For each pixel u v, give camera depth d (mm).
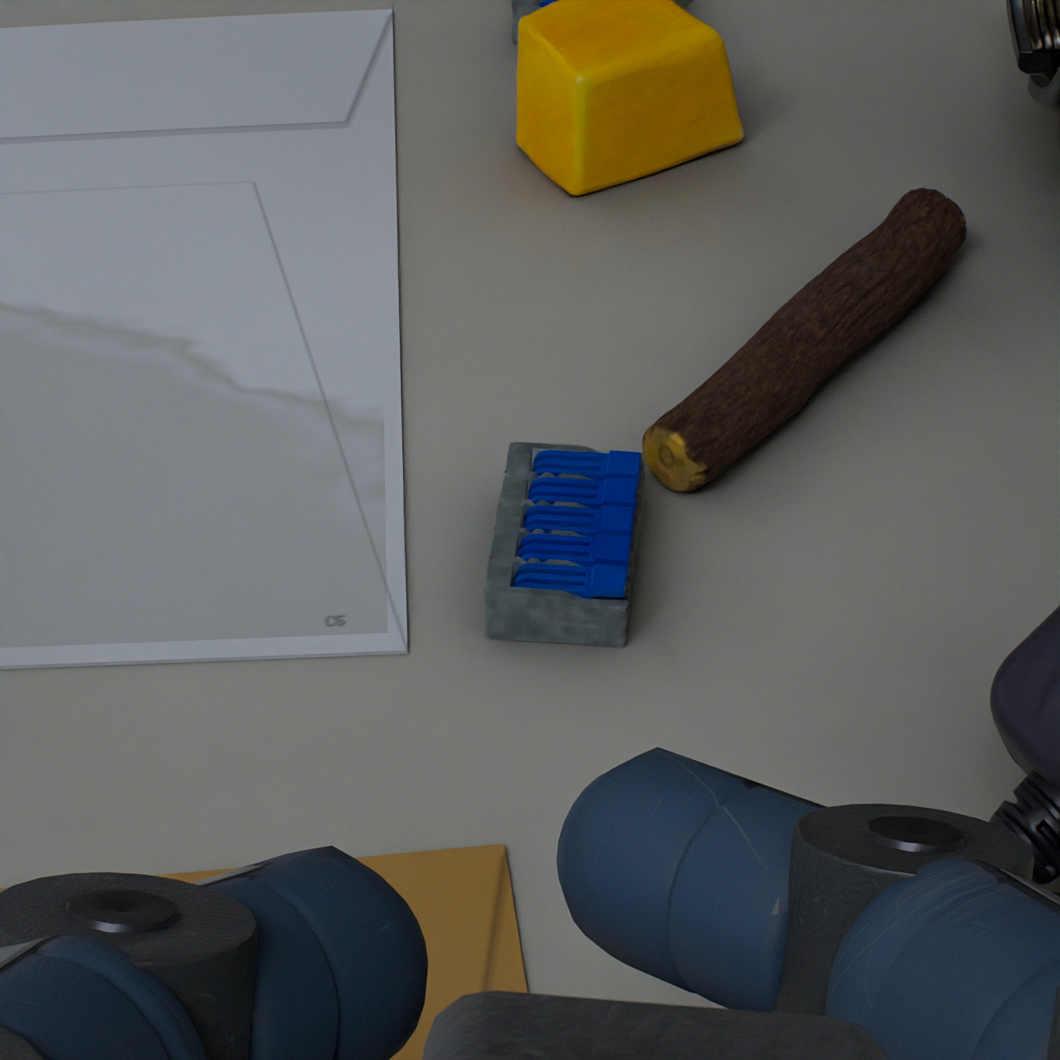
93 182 449
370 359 413
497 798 348
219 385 409
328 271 430
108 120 462
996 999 161
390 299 424
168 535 385
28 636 370
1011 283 427
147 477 394
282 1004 188
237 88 469
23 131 460
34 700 362
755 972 184
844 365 412
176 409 405
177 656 367
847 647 368
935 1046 163
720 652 367
